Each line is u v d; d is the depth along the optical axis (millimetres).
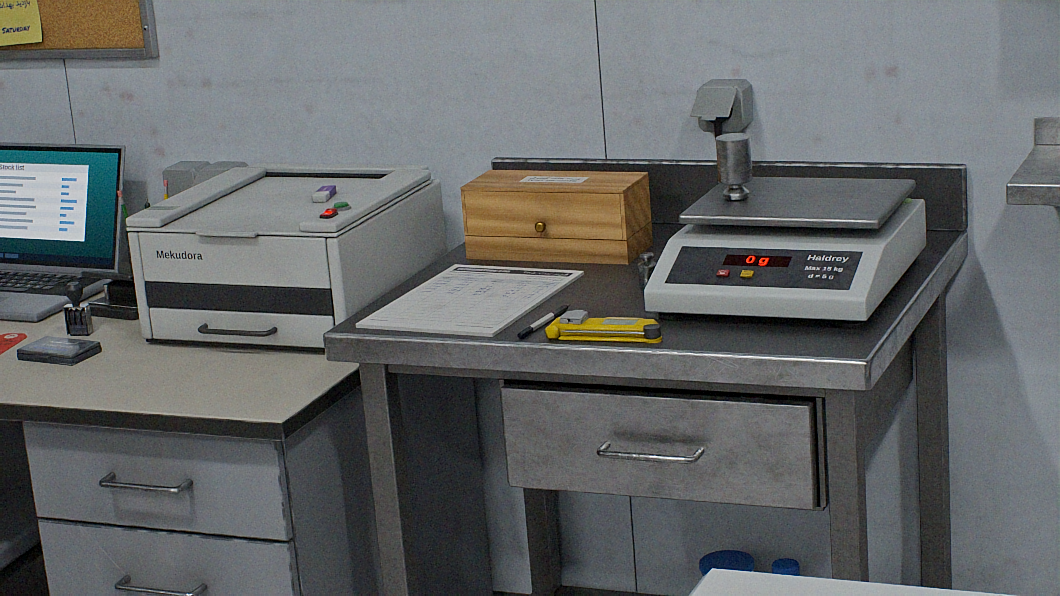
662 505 3432
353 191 3248
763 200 2886
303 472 2938
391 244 3165
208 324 3134
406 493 2949
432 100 3377
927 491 3165
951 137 3065
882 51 3068
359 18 3385
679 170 3223
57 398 2985
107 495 3008
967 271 3116
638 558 3479
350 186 3283
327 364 3038
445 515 3381
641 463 2747
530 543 3466
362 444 3102
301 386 2950
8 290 3515
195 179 3506
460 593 3446
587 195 3046
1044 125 3000
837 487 2659
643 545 3468
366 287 3095
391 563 2960
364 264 3086
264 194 3278
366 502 3121
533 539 3461
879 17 3055
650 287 2763
